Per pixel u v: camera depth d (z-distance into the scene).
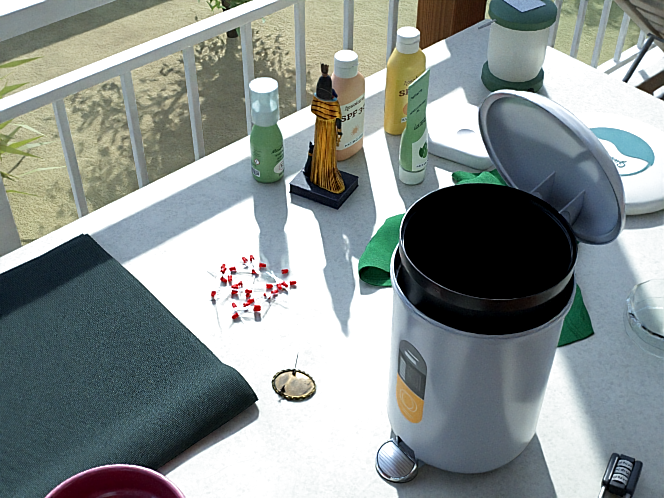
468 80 1.514
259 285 1.152
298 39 1.597
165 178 1.319
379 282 1.161
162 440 0.962
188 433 0.973
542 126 0.843
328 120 1.215
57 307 1.120
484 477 0.952
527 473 0.956
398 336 0.872
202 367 1.045
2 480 0.939
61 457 0.958
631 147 1.330
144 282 1.161
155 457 0.952
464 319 0.794
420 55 1.329
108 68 1.350
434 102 1.466
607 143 1.338
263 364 1.063
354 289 1.154
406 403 0.908
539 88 1.482
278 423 1.001
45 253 1.191
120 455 0.944
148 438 0.961
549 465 0.963
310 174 1.290
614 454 0.956
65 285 1.146
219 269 1.179
